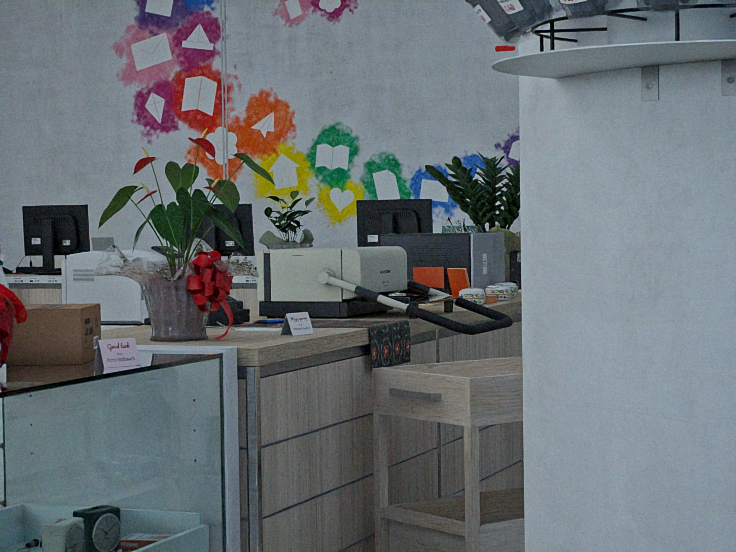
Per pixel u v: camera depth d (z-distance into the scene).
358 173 12.399
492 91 12.000
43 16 13.339
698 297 1.807
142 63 13.026
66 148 13.303
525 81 2.098
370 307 4.792
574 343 1.961
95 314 3.384
